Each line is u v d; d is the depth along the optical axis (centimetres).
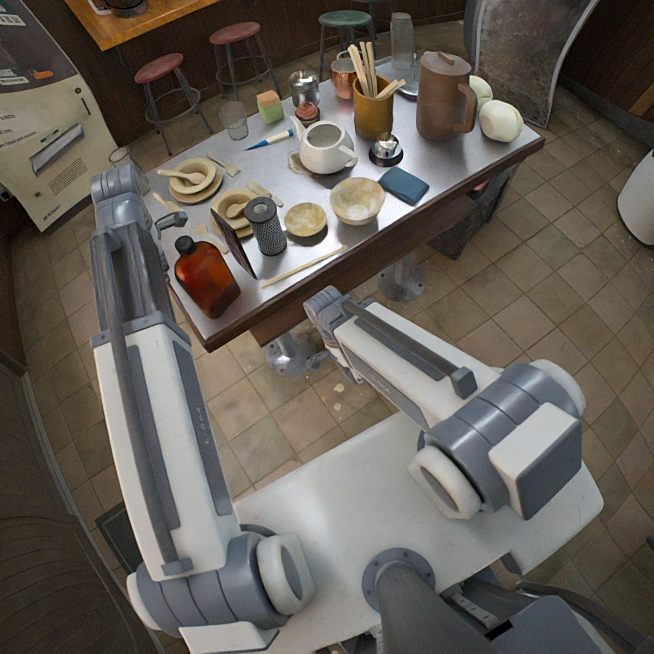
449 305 186.3
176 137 245.4
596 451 155.8
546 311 181.5
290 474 57.2
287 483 56.2
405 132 105.1
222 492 43.9
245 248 94.4
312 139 102.8
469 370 43.0
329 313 70.9
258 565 37.8
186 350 50.2
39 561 114.5
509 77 206.0
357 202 95.4
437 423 44.0
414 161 100.8
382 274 193.7
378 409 170.1
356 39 278.1
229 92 259.4
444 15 286.1
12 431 150.8
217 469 45.2
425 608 23.0
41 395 184.2
